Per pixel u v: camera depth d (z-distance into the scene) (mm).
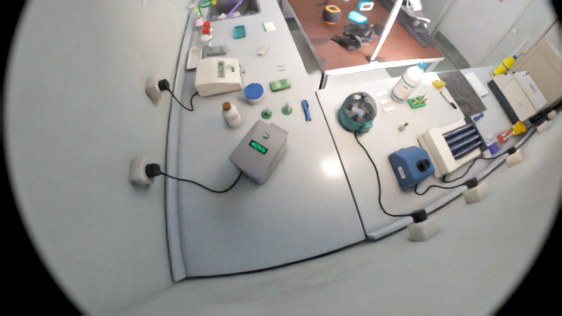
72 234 174
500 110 833
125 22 439
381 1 1474
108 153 335
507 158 482
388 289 209
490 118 796
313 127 744
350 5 1438
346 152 691
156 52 646
